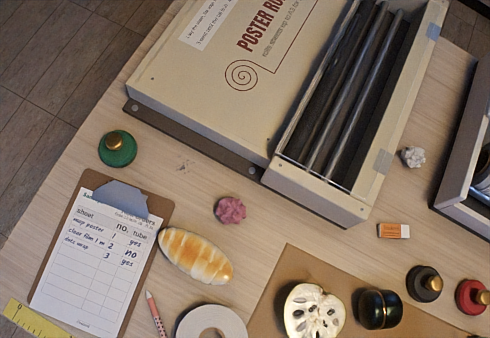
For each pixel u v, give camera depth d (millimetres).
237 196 690
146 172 682
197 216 673
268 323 640
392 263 692
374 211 714
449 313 680
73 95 1645
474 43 2001
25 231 629
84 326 599
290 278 664
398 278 686
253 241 673
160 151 694
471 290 674
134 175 678
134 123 702
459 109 798
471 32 2020
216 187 690
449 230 723
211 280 602
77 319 601
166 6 1817
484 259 716
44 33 1707
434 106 791
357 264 684
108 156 658
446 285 693
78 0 1773
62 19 1736
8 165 1533
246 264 662
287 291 658
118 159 659
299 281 664
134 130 699
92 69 1687
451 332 671
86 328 599
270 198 696
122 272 629
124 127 698
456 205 672
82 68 1683
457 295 681
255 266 663
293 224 689
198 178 690
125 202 651
